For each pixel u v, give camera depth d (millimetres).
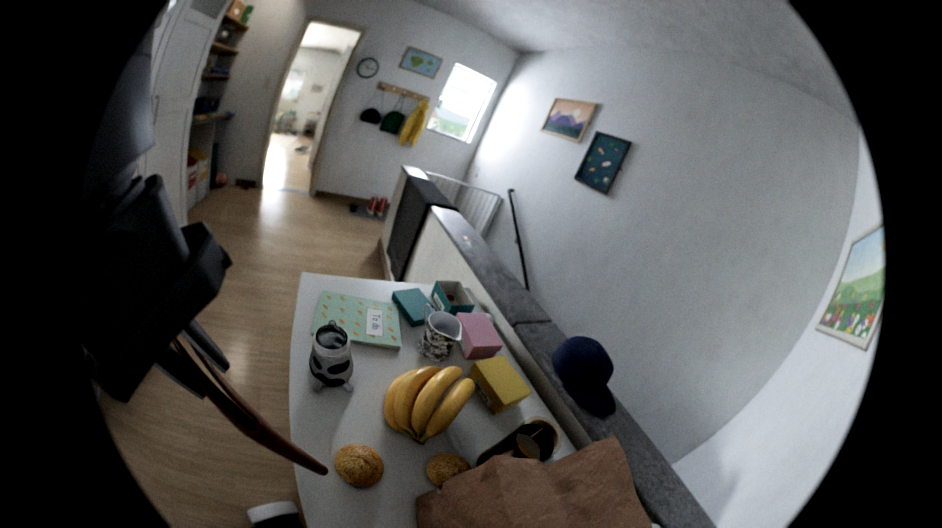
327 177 2609
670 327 1156
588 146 1771
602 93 1633
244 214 1698
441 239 1174
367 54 1967
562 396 523
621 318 1445
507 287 862
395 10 1731
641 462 365
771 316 629
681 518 208
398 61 2167
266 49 1330
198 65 499
